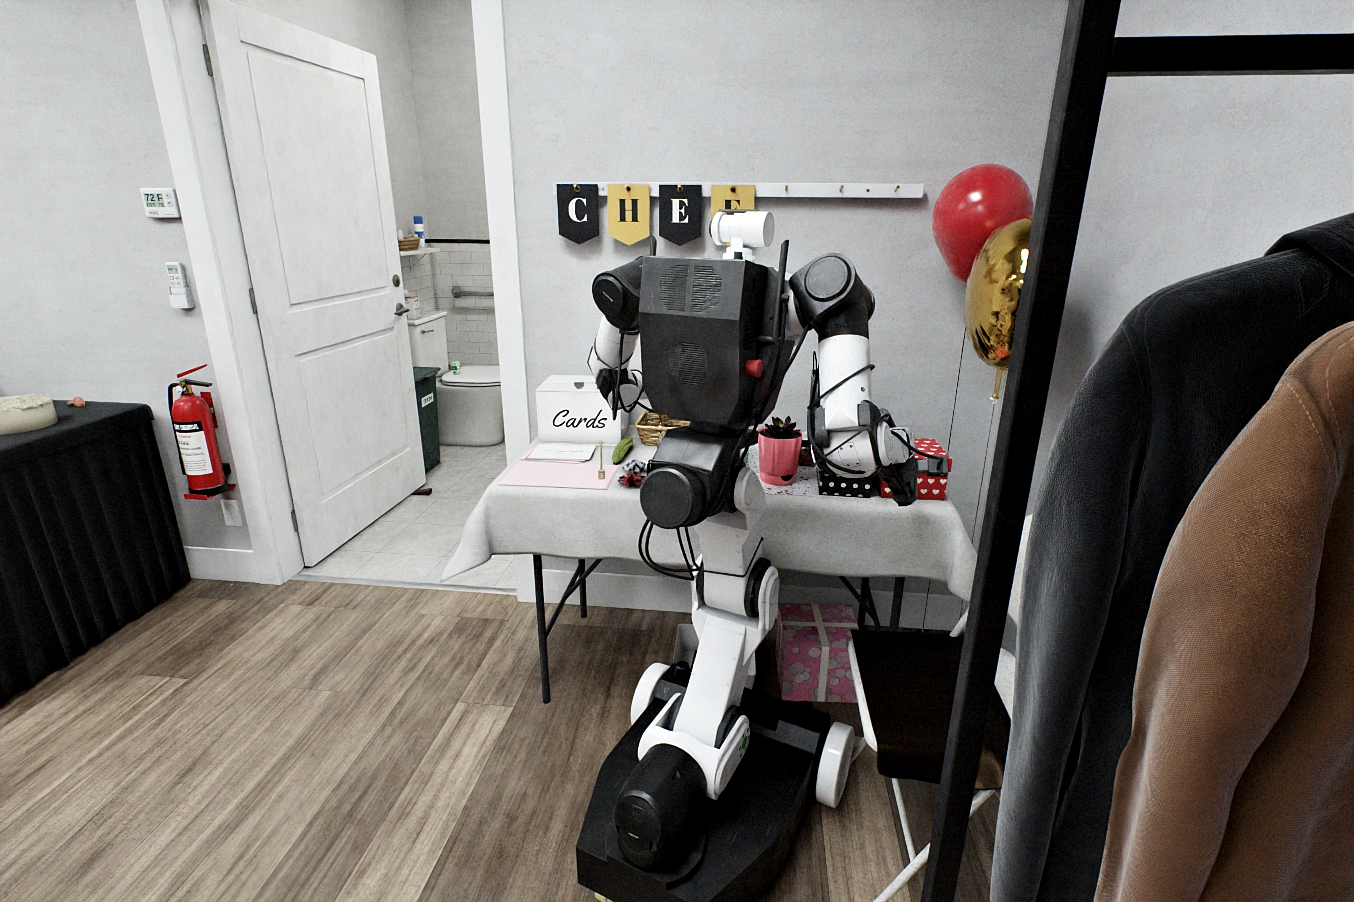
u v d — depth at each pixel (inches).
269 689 85.44
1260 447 14.36
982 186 69.89
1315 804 16.10
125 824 66.63
